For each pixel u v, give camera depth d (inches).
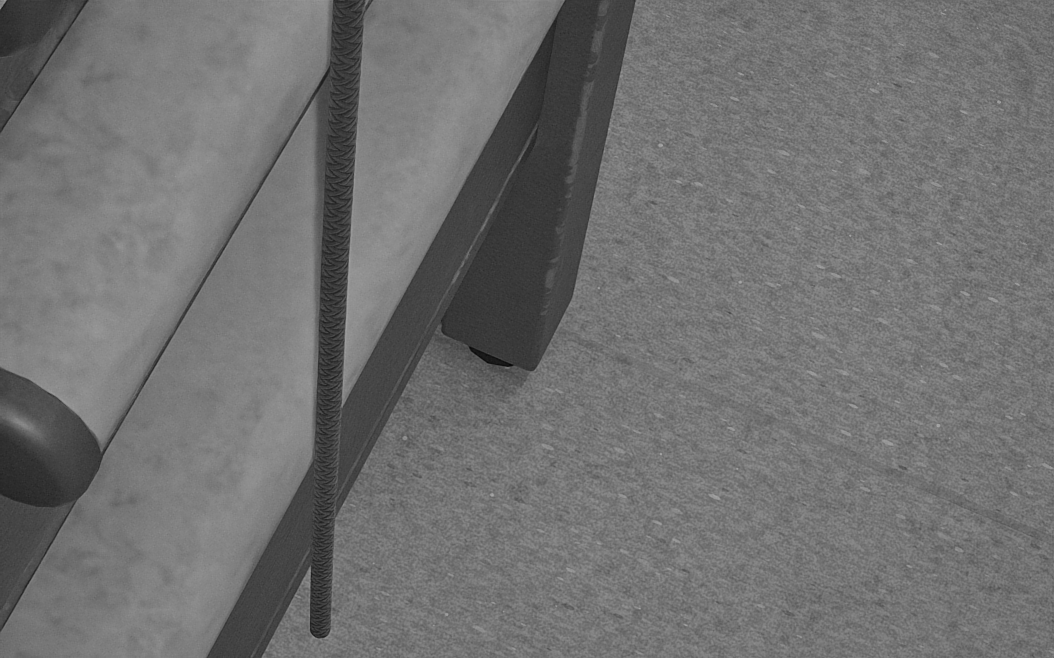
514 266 39.92
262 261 23.47
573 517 41.59
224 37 17.48
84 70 17.25
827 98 45.91
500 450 42.04
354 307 23.45
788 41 46.42
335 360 19.48
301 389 22.97
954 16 47.04
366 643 40.25
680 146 45.14
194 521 22.20
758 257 44.21
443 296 35.39
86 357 16.34
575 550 41.32
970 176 45.41
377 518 41.27
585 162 38.06
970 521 42.20
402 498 41.48
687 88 45.73
